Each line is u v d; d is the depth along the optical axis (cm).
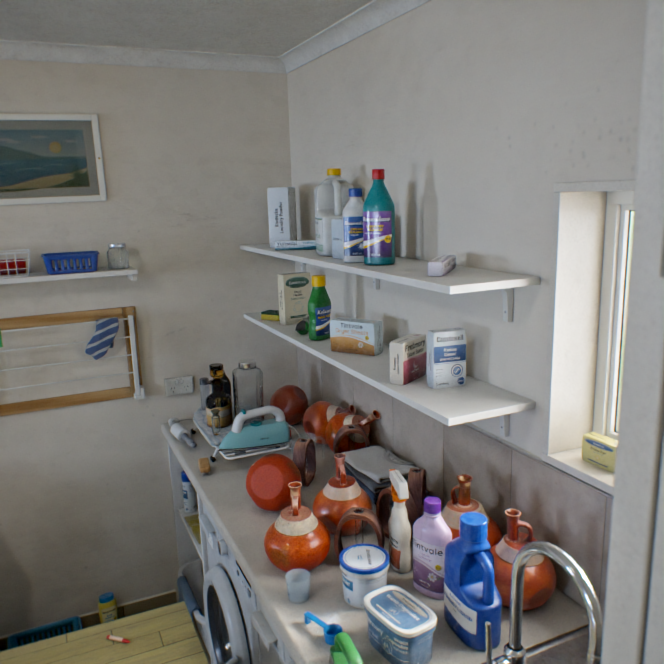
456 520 158.9
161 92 252.8
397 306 210.2
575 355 149.3
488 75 156.8
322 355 207.3
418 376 176.7
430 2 174.7
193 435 262.2
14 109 233.1
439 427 193.7
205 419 256.1
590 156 131.4
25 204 240.3
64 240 248.1
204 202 267.7
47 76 235.5
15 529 260.3
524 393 158.4
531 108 145.0
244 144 270.1
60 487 264.7
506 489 167.8
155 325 268.6
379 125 207.2
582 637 137.8
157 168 257.4
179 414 280.0
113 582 281.6
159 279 265.8
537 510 157.6
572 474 145.0
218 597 199.6
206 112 261.3
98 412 265.5
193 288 272.4
